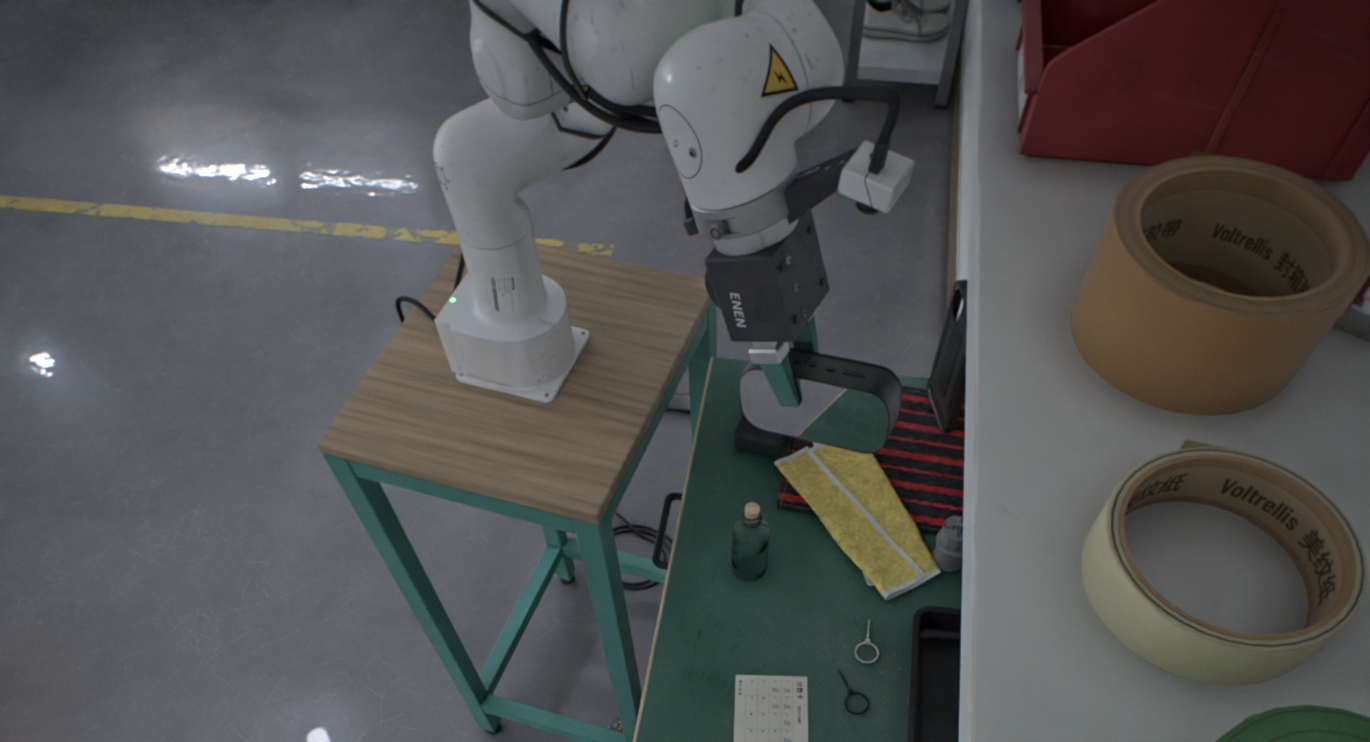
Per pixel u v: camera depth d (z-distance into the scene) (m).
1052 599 0.317
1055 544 0.328
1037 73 0.408
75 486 2.026
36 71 2.773
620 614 1.165
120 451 2.072
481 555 1.928
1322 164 0.412
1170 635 0.289
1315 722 0.235
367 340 2.226
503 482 0.988
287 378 2.171
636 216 2.431
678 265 2.340
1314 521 0.309
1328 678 0.302
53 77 2.758
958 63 2.635
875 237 2.385
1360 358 0.369
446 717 1.756
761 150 0.533
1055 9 0.453
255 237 2.408
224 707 1.770
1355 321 0.370
